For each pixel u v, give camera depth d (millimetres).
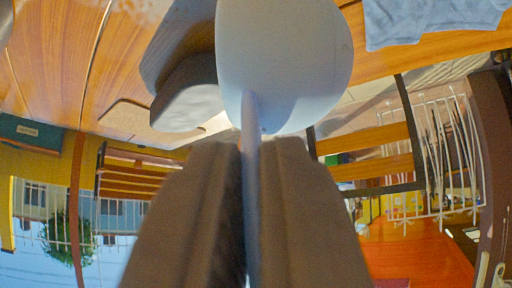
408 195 7671
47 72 157
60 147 1718
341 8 128
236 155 50
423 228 3970
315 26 74
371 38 142
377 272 2224
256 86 84
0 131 940
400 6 107
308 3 72
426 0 91
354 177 633
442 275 1403
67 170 1886
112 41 147
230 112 101
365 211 8999
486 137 899
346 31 84
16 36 82
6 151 1180
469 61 881
